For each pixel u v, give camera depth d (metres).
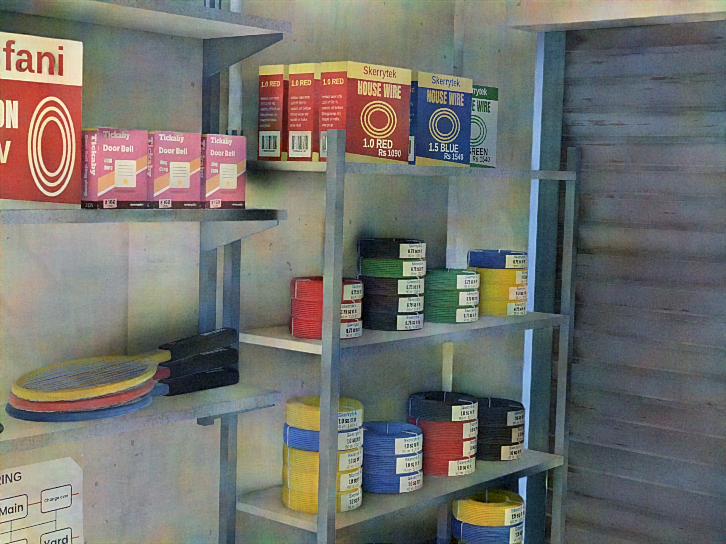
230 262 2.343
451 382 2.956
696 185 2.927
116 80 2.122
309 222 2.548
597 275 3.114
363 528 2.289
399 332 2.446
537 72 3.269
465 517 2.830
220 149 2.039
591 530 3.152
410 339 2.360
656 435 3.027
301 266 2.539
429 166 2.365
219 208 2.048
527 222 3.174
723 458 2.915
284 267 2.498
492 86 2.996
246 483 2.459
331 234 2.165
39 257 2.025
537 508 3.248
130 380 1.902
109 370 1.994
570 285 2.842
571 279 2.843
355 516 2.316
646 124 3.007
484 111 2.687
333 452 2.205
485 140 2.698
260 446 2.483
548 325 2.772
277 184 2.462
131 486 2.220
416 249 2.463
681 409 2.977
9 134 1.720
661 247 2.995
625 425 3.072
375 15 2.666
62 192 1.797
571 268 2.839
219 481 2.394
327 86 2.224
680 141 2.937
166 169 1.946
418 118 2.369
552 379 3.219
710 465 2.928
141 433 2.229
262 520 2.505
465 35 2.889
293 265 2.519
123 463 2.201
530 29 3.045
